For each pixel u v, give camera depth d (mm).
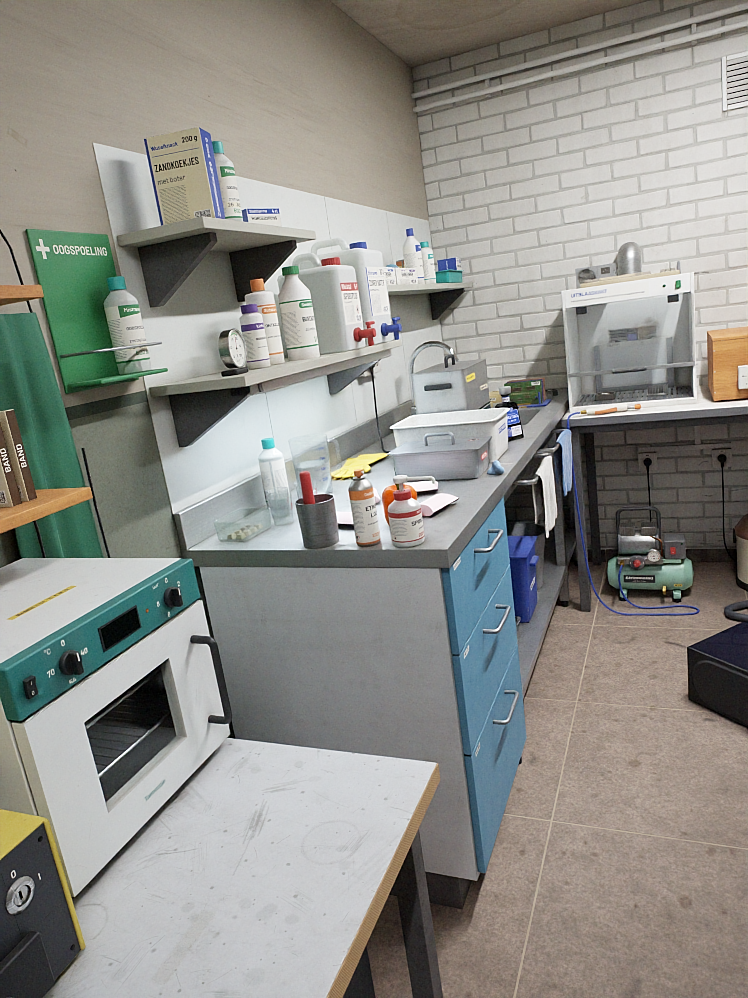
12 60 1270
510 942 1557
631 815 1877
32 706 768
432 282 2916
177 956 736
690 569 3036
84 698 832
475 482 1893
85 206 1419
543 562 2913
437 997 1082
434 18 2792
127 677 898
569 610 3130
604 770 2066
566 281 3331
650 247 3163
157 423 1593
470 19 2852
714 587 3153
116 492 1473
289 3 2234
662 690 2424
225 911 785
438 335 3559
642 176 3096
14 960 659
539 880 1711
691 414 2687
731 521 3358
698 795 1914
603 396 3030
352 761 1020
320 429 2331
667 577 3053
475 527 1604
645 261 3185
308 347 1842
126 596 907
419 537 1446
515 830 1882
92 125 1444
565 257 3303
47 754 781
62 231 1353
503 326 3493
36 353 1253
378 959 1561
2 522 941
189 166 1479
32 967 676
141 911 802
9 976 653
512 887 1702
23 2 1296
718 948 1475
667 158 3045
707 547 3432
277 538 1638
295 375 1724
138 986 707
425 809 935
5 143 1251
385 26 2801
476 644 1598
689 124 2980
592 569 3548
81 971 734
